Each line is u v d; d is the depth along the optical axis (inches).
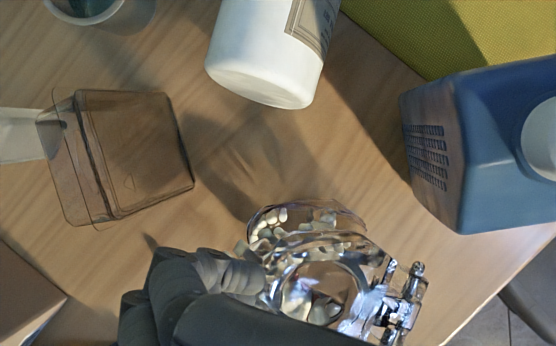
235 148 12.81
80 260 13.36
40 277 13.24
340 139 12.58
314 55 9.36
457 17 12.11
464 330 41.97
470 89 6.76
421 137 9.80
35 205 13.36
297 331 4.03
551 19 11.93
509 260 12.45
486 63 12.12
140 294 6.39
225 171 12.87
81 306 13.45
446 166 8.09
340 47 12.42
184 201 13.02
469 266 12.54
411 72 12.32
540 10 11.93
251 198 12.87
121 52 12.88
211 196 12.95
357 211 12.67
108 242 13.26
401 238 12.63
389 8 12.20
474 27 12.10
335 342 3.91
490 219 7.85
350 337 4.04
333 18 9.85
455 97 6.87
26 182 13.33
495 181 7.11
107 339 13.46
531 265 31.35
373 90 12.43
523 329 41.57
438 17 12.14
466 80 6.82
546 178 6.62
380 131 12.48
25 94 13.17
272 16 8.51
